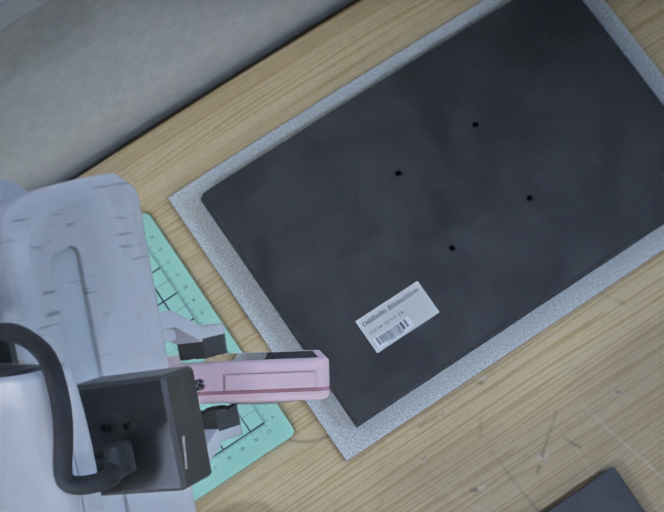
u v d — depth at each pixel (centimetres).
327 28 94.5
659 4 94.4
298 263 90.1
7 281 44.0
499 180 90.7
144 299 48.9
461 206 90.5
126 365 48.1
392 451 90.3
